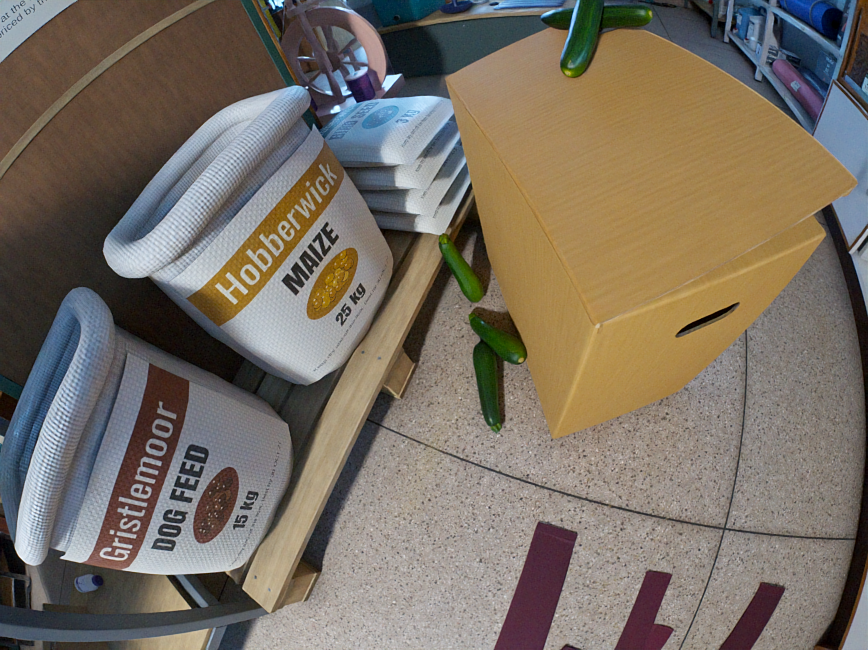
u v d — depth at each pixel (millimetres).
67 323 304
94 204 379
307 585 535
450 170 765
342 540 608
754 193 186
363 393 642
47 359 282
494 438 662
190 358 640
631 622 385
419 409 735
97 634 155
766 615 270
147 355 330
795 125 178
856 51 278
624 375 347
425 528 592
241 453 434
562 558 496
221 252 364
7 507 141
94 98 309
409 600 513
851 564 214
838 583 211
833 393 444
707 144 222
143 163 446
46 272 317
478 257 918
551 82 356
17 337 273
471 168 610
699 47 1487
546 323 386
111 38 281
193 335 640
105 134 356
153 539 277
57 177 298
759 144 195
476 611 477
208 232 345
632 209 236
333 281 544
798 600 250
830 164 150
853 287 504
